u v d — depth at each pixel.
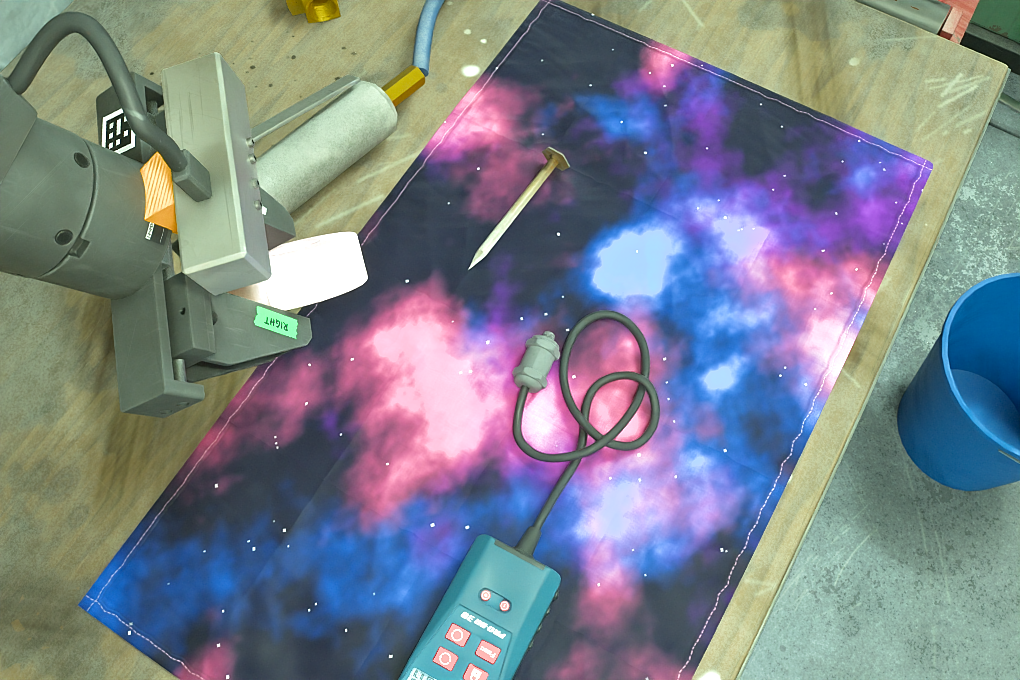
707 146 0.616
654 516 0.509
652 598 0.490
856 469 1.400
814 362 0.547
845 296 0.566
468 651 0.456
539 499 0.514
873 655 1.283
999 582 1.321
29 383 0.552
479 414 0.537
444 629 0.460
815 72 0.643
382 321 0.564
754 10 0.669
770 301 0.565
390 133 0.604
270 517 0.512
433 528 0.508
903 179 0.602
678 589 0.492
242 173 0.326
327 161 0.572
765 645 1.293
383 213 0.597
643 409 0.536
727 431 0.529
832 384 0.541
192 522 0.512
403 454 0.527
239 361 0.374
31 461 0.531
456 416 0.536
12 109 0.277
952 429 1.223
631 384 0.543
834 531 1.360
